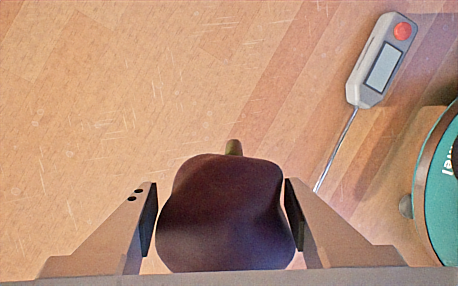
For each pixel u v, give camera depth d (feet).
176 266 0.518
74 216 0.842
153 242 0.897
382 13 0.948
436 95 1.026
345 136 0.979
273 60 0.897
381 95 0.929
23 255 0.829
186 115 0.867
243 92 0.892
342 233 0.425
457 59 1.024
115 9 0.794
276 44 0.893
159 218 0.517
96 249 0.409
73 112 0.806
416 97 1.012
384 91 0.929
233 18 0.858
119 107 0.828
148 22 0.814
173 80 0.847
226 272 0.329
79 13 0.779
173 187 0.565
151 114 0.847
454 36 1.010
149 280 0.323
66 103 0.800
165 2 0.816
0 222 0.807
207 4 0.839
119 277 0.327
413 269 0.329
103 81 0.811
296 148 0.950
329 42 0.925
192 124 0.874
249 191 0.497
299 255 1.002
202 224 0.473
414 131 1.028
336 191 0.999
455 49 1.017
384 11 0.948
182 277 0.325
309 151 0.960
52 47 0.777
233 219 0.472
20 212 0.813
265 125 0.919
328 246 0.390
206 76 0.864
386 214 1.049
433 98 1.026
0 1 0.743
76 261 0.379
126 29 0.806
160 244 0.520
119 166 0.848
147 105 0.842
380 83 0.920
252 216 0.482
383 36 0.905
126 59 0.815
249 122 0.908
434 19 0.987
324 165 0.977
